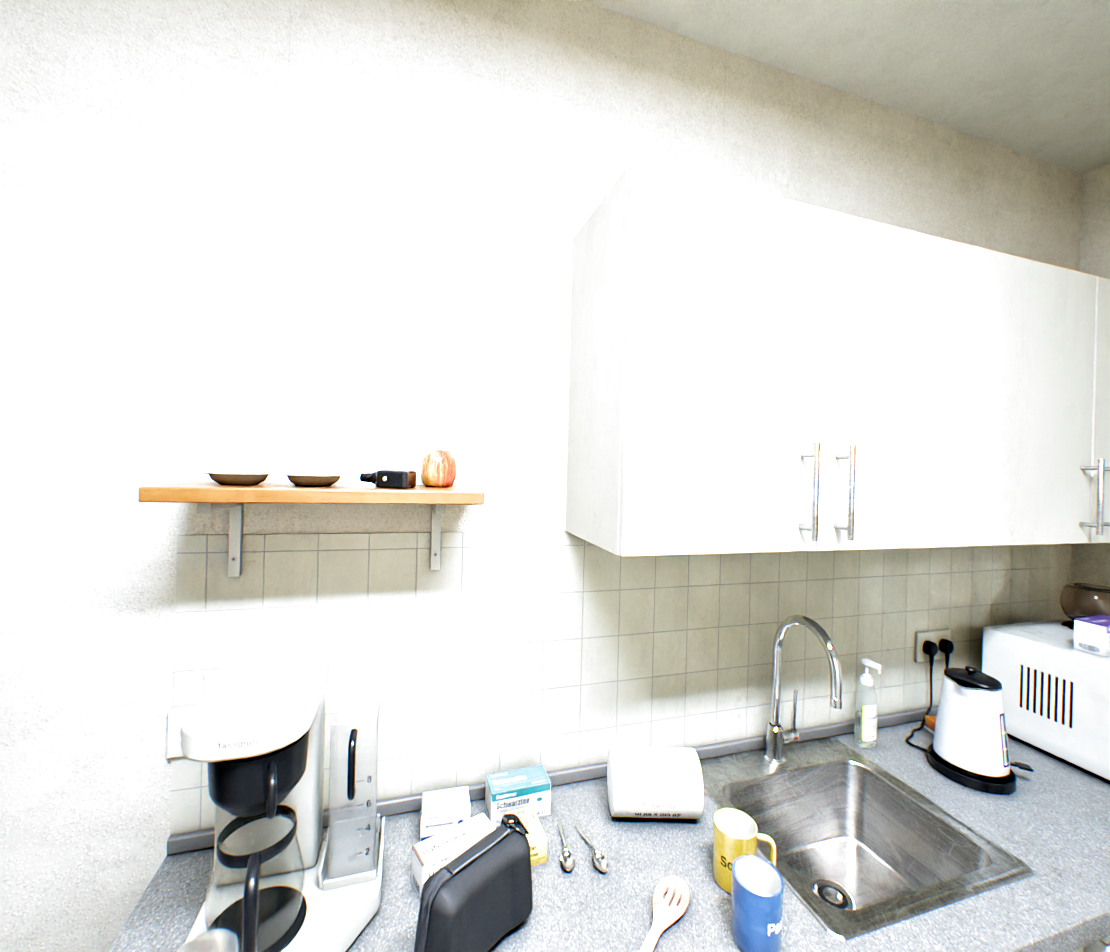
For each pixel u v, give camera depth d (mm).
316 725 850
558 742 1178
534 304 1157
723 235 929
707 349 921
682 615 1281
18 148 864
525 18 1144
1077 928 849
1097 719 1259
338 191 1024
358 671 1038
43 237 876
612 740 1222
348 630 1032
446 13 1089
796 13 1203
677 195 898
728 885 884
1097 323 1289
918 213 1539
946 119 1543
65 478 889
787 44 1291
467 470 1112
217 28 955
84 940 903
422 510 1083
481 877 738
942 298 1111
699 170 1293
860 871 1184
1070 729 1309
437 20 1083
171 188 934
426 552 1079
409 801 1058
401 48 1060
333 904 785
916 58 1321
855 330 1033
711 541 927
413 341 1073
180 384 942
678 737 1280
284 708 720
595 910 843
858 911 856
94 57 896
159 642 935
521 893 790
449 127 1093
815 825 1267
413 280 1072
